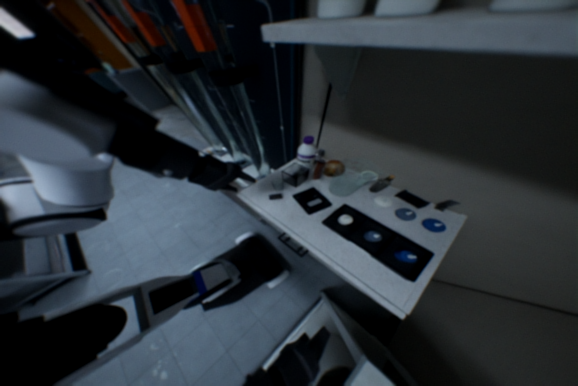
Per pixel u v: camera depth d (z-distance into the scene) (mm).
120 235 1346
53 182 173
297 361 228
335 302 952
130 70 2529
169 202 1546
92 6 1847
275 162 886
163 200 1568
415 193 457
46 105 109
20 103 98
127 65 2668
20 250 1063
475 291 692
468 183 338
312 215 434
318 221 421
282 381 208
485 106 232
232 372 798
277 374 215
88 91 116
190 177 236
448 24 118
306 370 219
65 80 107
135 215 1472
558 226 298
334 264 353
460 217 402
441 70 230
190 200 1544
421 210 422
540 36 100
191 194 1594
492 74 205
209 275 516
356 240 379
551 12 112
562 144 216
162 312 329
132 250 1252
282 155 750
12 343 180
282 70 365
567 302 431
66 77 107
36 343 193
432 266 336
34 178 171
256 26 319
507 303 578
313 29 173
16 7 3405
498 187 308
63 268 1068
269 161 936
